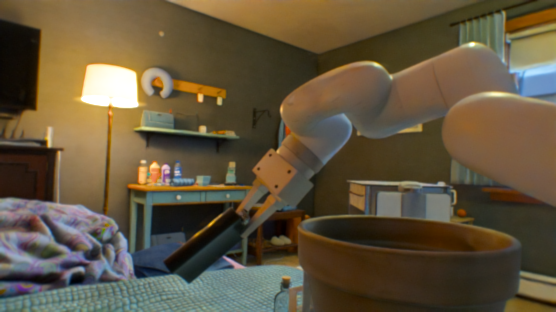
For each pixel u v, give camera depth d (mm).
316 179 4283
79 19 2612
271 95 3859
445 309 298
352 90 443
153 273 992
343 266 322
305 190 536
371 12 3167
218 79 3410
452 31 3073
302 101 488
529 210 2567
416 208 1530
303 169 525
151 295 703
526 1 2505
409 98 437
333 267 330
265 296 737
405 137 3377
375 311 314
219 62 3419
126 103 2477
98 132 2690
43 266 804
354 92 443
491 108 301
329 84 466
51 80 2491
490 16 2841
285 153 529
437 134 3131
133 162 2864
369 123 469
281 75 3961
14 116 2351
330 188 4097
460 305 290
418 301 291
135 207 2809
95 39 2682
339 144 537
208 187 2846
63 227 882
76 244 879
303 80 4196
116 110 2779
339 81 456
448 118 332
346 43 3963
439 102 423
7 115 2327
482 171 311
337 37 3792
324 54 4283
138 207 2887
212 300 707
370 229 526
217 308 669
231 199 3026
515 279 317
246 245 3129
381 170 3569
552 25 2501
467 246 448
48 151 1857
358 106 449
